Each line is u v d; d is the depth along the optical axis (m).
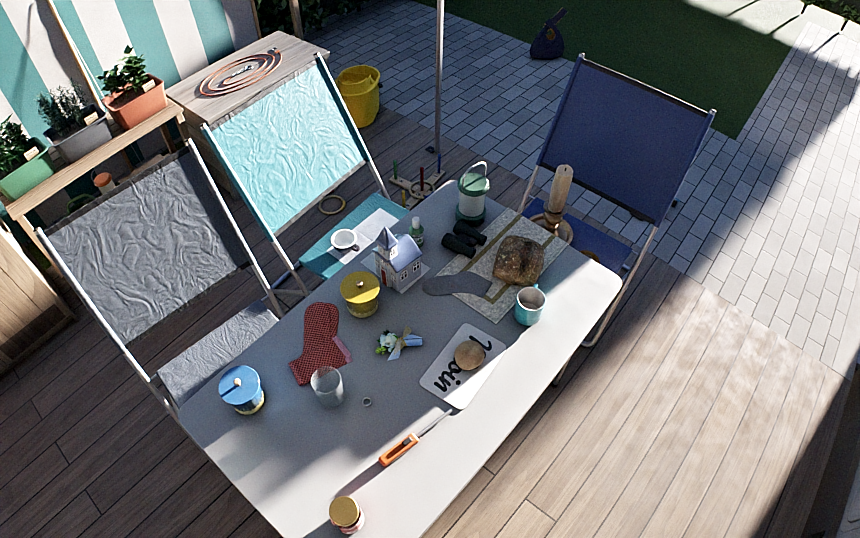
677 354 2.203
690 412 2.037
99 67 2.359
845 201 2.828
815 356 2.178
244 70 2.559
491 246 1.642
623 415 2.040
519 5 4.239
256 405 1.296
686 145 1.751
